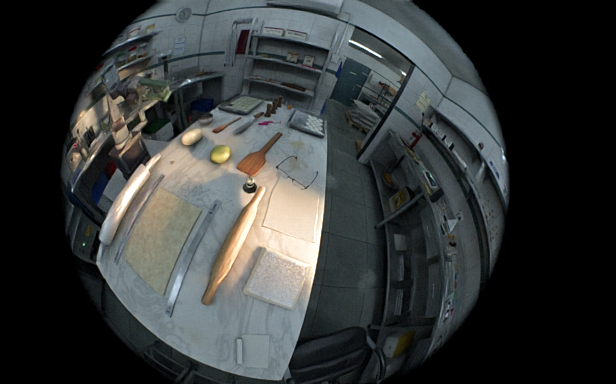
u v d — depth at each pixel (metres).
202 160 0.487
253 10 0.725
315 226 0.435
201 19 0.683
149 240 0.259
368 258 1.270
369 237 1.442
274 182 0.504
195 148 0.516
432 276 0.466
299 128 0.761
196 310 0.205
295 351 0.361
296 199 0.481
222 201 0.412
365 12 0.446
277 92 1.797
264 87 1.765
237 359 0.133
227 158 0.501
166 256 0.258
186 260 0.275
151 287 0.186
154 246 0.257
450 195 0.810
